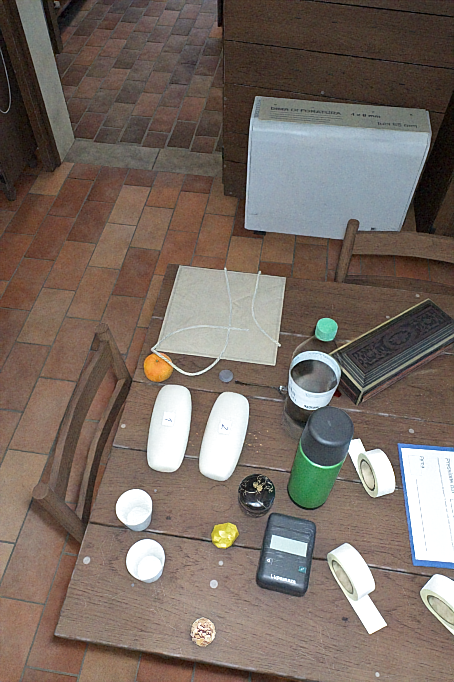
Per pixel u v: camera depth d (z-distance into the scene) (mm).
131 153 2917
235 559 902
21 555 1624
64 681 1428
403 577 887
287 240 2500
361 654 818
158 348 1170
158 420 1012
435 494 971
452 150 2134
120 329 2165
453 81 1983
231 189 2640
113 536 923
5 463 1805
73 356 2080
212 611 853
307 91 2154
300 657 815
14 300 2254
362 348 1090
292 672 803
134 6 4111
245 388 1110
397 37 1914
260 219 2385
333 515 949
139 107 3209
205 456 971
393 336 1108
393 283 1310
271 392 1105
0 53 2325
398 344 1096
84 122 3103
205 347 1172
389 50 1955
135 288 2303
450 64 1939
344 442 751
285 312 1239
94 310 2225
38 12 2413
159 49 3676
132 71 3479
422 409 1084
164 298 1261
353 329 1210
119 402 1111
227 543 890
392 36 1916
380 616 850
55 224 2552
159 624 840
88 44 3710
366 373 1054
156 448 975
